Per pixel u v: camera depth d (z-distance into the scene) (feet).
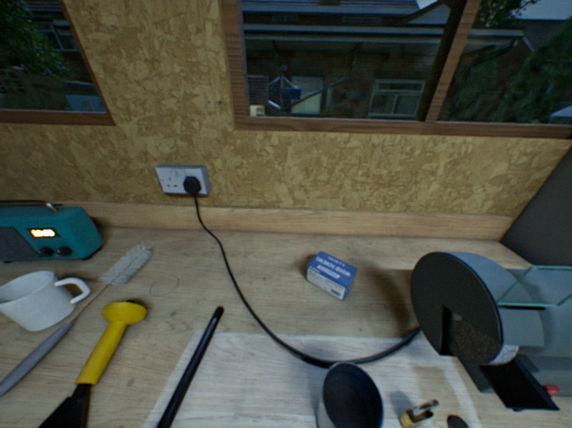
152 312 1.398
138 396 0.998
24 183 2.135
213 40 1.455
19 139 1.883
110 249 1.979
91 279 1.642
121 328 1.178
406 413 0.891
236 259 1.895
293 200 2.154
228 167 1.974
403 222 2.183
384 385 1.062
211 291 1.566
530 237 2.054
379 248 2.096
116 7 1.376
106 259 1.853
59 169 2.036
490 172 1.926
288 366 1.128
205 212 2.185
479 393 1.041
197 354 1.122
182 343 1.223
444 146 1.809
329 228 2.255
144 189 2.133
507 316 0.715
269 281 1.668
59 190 2.169
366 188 2.054
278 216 2.187
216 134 1.809
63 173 2.059
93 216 2.258
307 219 2.197
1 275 1.656
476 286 0.807
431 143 1.798
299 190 2.087
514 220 2.211
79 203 2.170
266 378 1.076
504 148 1.803
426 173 1.950
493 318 0.736
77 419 0.885
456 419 0.942
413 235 2.275
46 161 1.994
